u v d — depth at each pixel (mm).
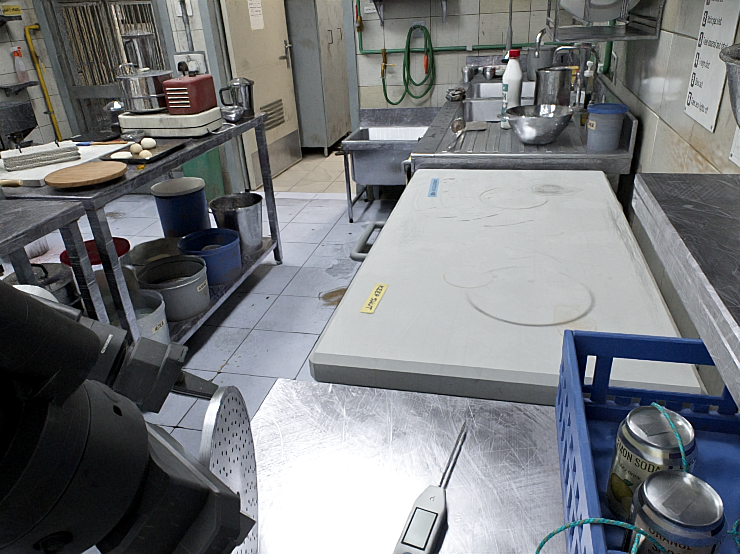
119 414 287
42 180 1806
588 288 985
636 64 1748
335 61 5279
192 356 2383
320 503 596
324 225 3694
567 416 571
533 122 1726
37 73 4174
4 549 245
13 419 236
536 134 1759
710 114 1056
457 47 3455
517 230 1242
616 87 2068
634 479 496
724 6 1016
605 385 654
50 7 4018
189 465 344
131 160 1987
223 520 322
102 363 683
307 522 575
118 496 272
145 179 1906
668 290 1277
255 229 2900
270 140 4643
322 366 849
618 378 756
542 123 1721
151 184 4493
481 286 1016
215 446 415
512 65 1947
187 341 2494
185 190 2861
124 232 3797
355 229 3596
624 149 1685
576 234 1203
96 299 1735
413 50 3522
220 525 318
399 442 671
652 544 423
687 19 1248
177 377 708
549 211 1337
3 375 234
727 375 259
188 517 318
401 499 595
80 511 256
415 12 3458
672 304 1241
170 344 720
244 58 4151
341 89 5511
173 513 307
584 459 461
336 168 4941
